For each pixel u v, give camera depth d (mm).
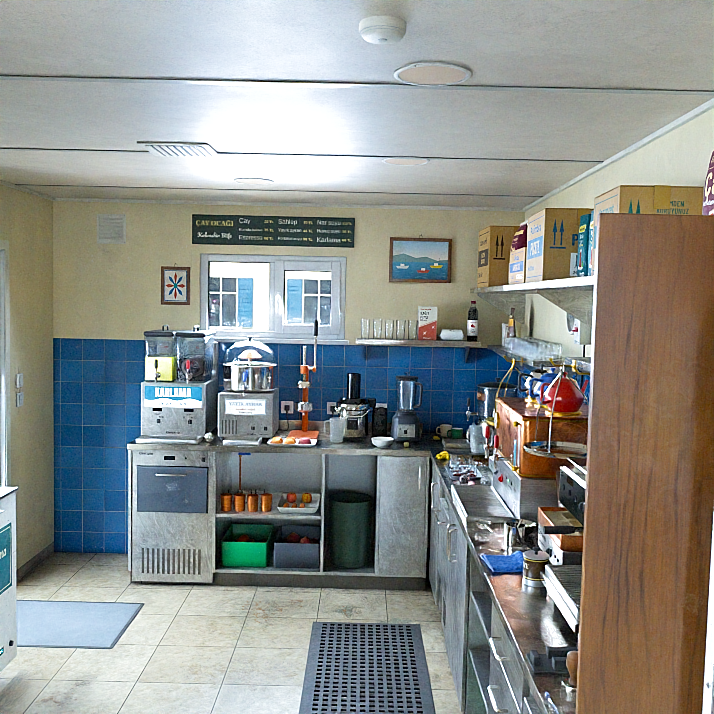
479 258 5025
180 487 4918
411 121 2874
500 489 3679
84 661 3940
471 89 2406
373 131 3059
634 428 1534
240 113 2811
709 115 2529
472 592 3227
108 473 5551
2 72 2356
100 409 5519
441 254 5421
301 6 1769
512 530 2979
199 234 5415
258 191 4857
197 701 3576
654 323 1519
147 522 4957
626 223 1506
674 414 1531
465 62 2153
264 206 5414
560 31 1892
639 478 1540
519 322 5338
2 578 3607
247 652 4081
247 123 2969
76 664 3906
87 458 5544
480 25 1864
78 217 5427
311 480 5532
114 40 2036
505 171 3913
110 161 3887
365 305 5458
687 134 2699
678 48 1996
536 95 2477
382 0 1723
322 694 3645
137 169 4115
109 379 5504
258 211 5417
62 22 1910
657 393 1529
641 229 1507
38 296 5222
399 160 3648
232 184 4582
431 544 4783
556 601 2320
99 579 5078
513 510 3357
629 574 1554
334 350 5473
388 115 2789
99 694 3618
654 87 2356
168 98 2621
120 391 5510
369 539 5115
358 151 3476
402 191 4710
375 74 2287
